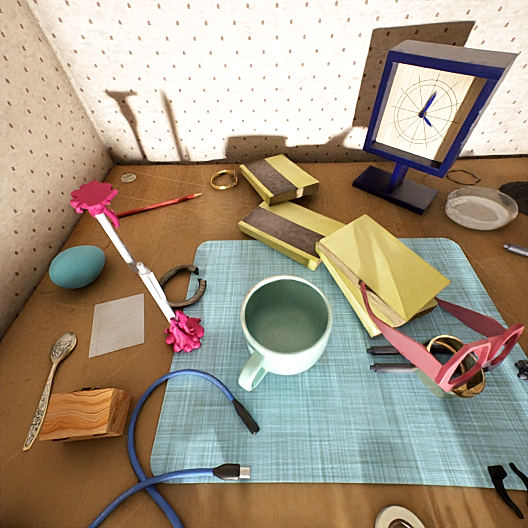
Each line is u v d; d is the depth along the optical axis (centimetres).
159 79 53.7
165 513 27.0
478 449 30.1
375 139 53.0
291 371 31.8
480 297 41.6
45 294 43.3
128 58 51.2
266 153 65.4
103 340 38.4
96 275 43.1
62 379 35.3
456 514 27.2
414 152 50.1
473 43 50.0
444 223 51.8
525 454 29.9
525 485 28.3
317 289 33.6
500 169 62.1
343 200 56.5
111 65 52.1
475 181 59.6
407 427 31.3
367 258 40.6
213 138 62.5
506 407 32.5
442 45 42.1
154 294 30.3
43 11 47.0
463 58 38.4
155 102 56.8
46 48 48.8
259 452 30.0
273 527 26.6
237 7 45.9
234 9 46.1
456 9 46.7
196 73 52.9
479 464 29.3
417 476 28.7
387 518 26.3
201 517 27.1
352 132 61.6
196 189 59.5
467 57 38.6
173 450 30.2
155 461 29.7
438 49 41.1
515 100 57.2
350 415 32.0
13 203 41.7
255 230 48.7
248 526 26.7
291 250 45.5
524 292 42.3
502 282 43.5
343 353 36.6
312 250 45.4
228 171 62.2
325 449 30.1
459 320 39.3
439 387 30.5
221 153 65.3
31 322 40.4
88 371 35.8
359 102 56.9
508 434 30.9
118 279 44.9
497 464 29.3
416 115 46.5
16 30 43.7
